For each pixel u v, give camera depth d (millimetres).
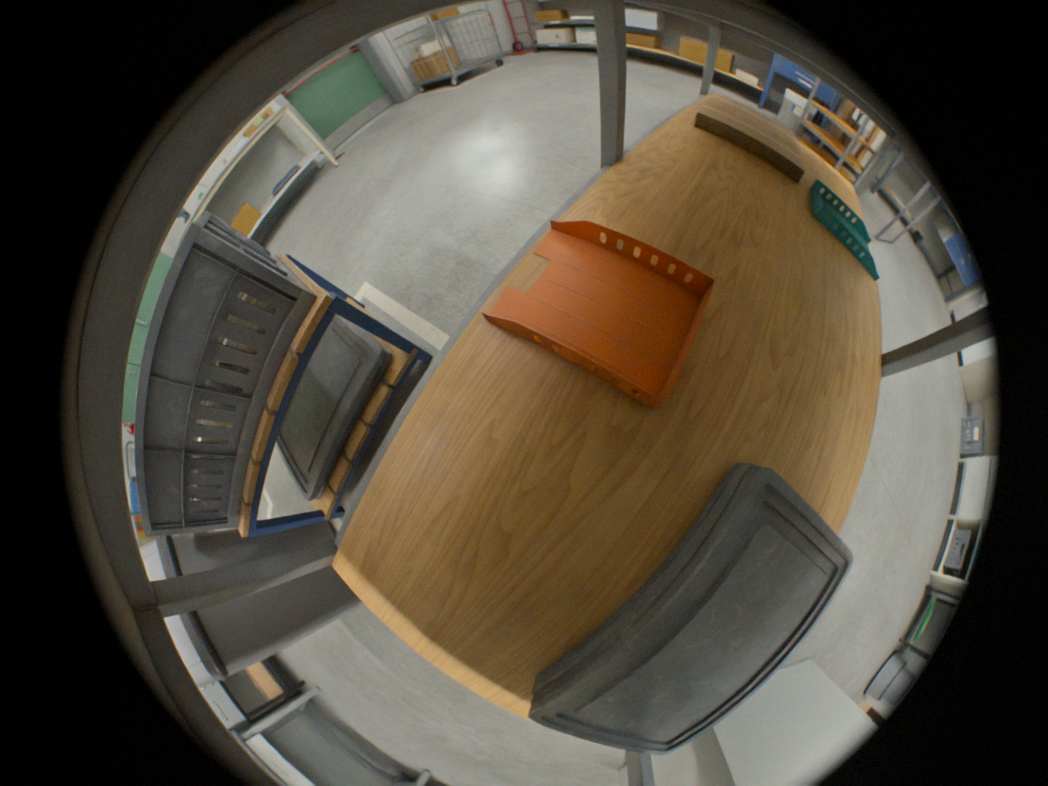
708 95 500
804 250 375
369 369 599
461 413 473
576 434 433
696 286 403
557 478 430
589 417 433
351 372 625
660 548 382
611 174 493
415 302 779
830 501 309
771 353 381
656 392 414
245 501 344
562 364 452
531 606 405
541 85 960
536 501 431
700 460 390
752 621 241
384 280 825
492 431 459
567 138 797
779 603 234
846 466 306
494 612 414
